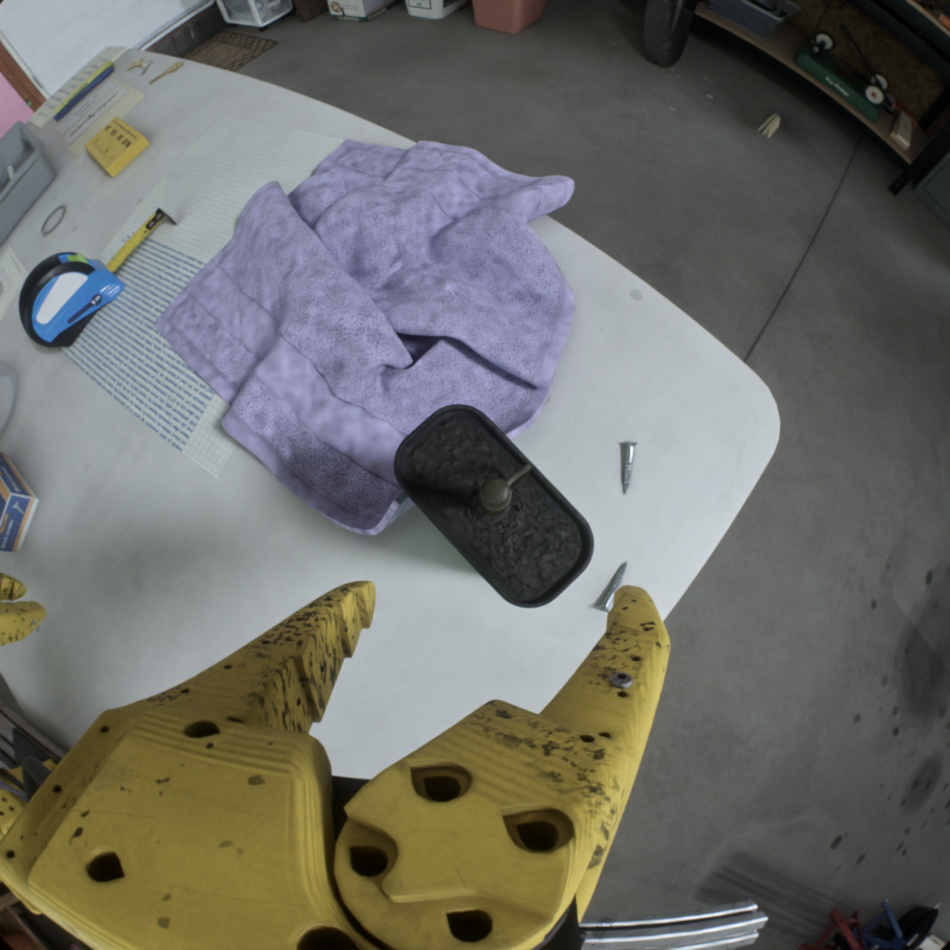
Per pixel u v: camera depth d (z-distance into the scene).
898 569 0.958
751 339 1.079
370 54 1.327
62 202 0.340
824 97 1.114
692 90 1.276
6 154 0.346
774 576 0.971
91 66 0.410
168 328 0.295
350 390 0.261
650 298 0.295
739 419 0.280
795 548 0.981
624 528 0.269
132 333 0.300
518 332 0.272
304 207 0.290
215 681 0.066
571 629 0.259
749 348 1.074
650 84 1.276
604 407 0.282
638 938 0.189
